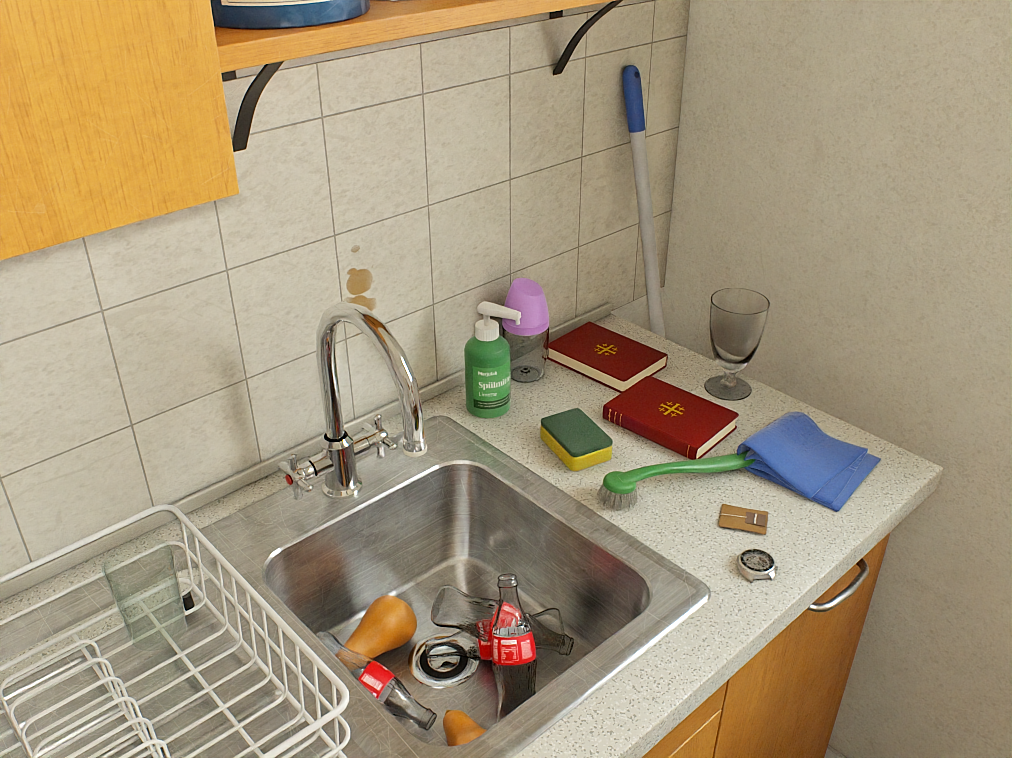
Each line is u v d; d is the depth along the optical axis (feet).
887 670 5.410
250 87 3.079
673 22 4.739
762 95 4.660
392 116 3.784
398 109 3.790
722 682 3.215
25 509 3.350
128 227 3.206
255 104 3.207
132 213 2.106
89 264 3.162
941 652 5.070
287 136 3.492
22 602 3.396
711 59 4.806
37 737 2.908
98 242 3.153
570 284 5.005
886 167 4.308
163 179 2.125
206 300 3.531
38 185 1.939
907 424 4.722
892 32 4.054
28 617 3.314
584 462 4.061
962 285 4.238
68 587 3.464
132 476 3.609
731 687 3.693
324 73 3.492
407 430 3.276
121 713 2.894
